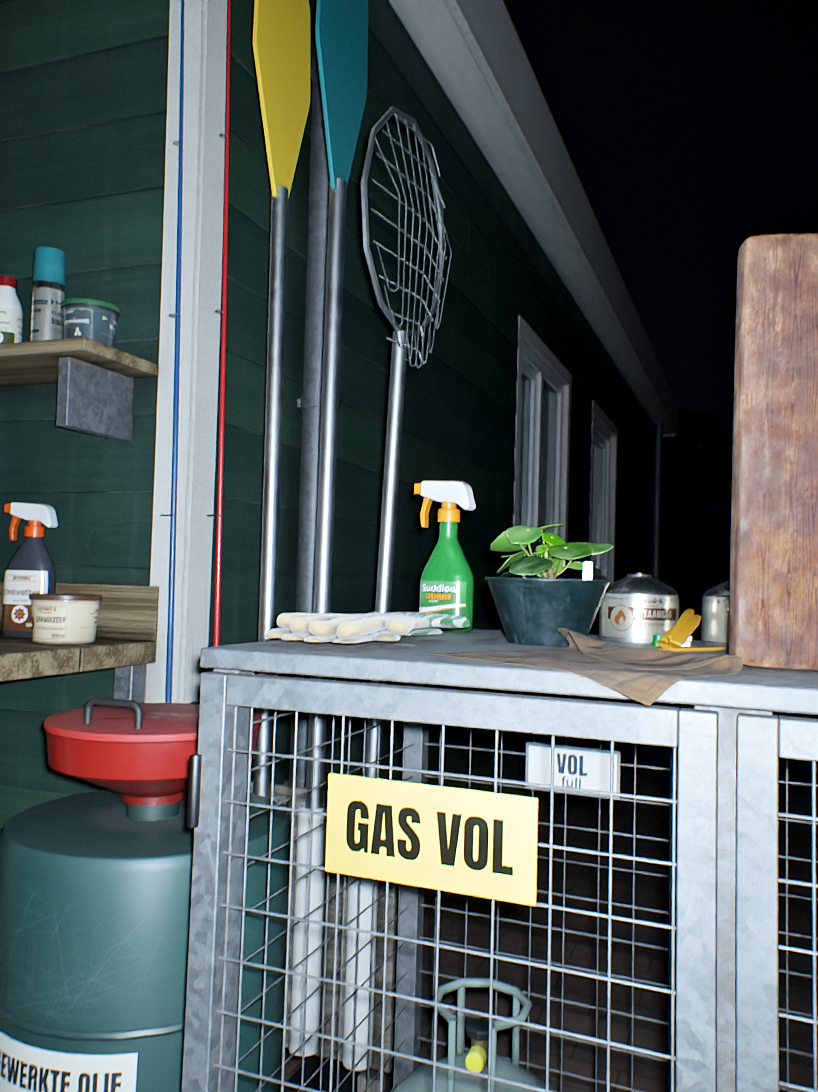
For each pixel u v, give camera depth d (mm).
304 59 1625
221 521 1529
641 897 3000
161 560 1629
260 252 1839
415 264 2655
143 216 1684
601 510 6258
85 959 1032
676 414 8782
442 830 792
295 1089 1815
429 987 2288
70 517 1716
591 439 5433
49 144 1777
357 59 1572
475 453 3232
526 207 3736
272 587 1504
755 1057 689
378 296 1351
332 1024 828
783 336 829
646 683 720
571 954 2520
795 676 779
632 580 1215
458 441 3050
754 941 692
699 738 713
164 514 1540
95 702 1152
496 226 3448
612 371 6153
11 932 1074
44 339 1604
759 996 690
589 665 805
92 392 1573
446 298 2917
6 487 1774
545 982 2340
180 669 1609
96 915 1032
